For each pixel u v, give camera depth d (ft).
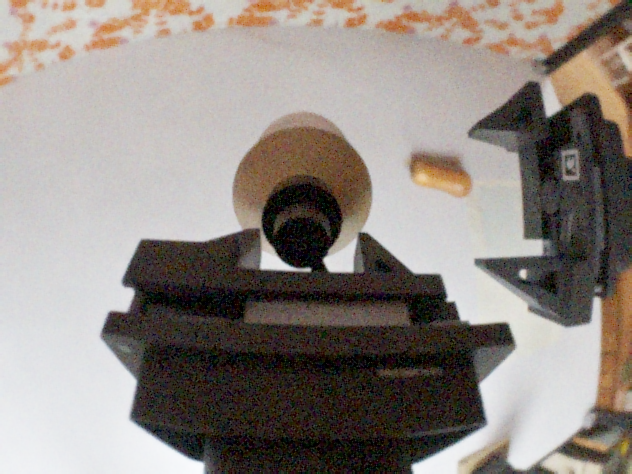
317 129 0.482
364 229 2.008
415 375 0.226
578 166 0.397
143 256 0.279
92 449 1.438
